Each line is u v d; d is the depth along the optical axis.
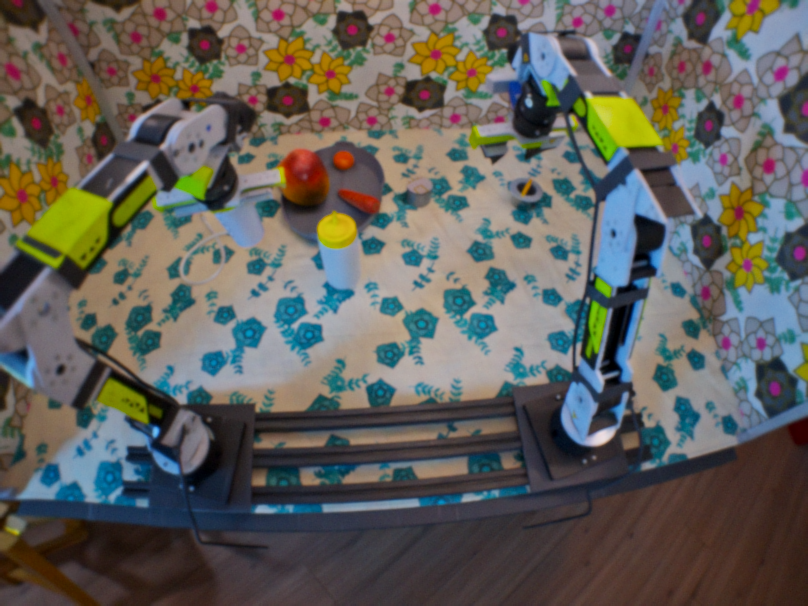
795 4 0.547
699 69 0.779
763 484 1.425
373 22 0.901
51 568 0.849
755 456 1.495
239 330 0.813
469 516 0.649
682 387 0.780
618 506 1.409
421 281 0.895
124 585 1.157
